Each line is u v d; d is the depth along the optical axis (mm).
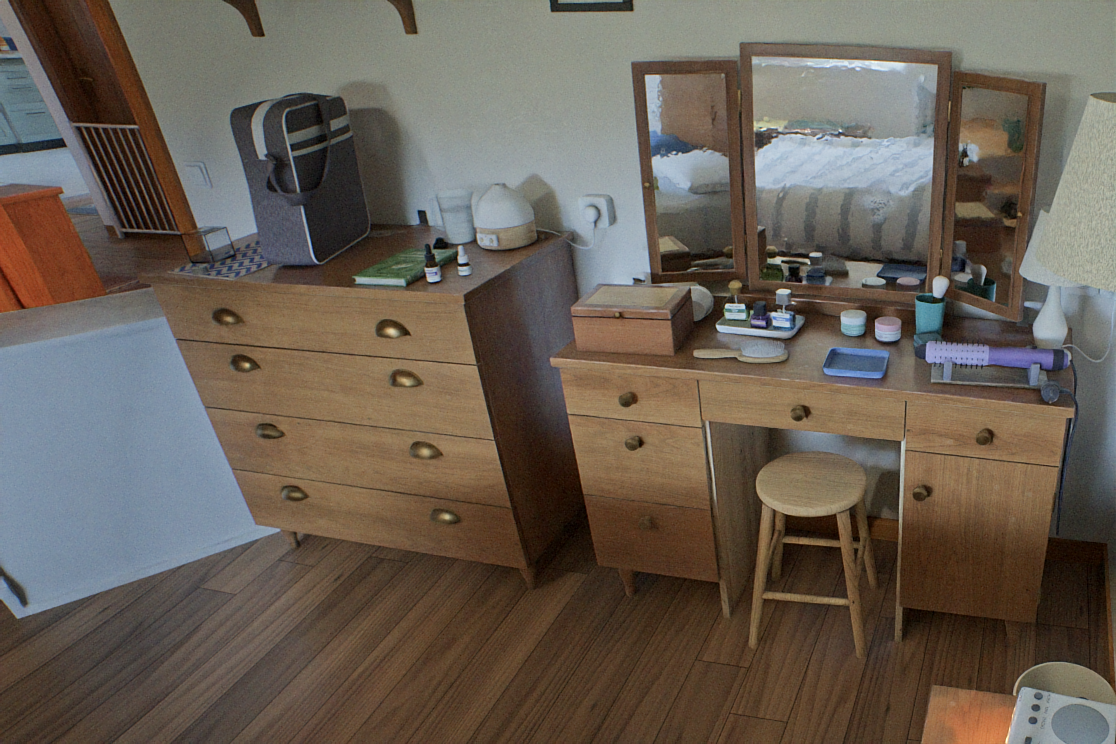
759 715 2014
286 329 1922
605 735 1926
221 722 1837
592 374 1920
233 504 2379
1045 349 1861
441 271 1924
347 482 2166
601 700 2017
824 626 2299
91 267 3151
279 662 2022
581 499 2502
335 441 2093
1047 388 1790
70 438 2016
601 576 2421
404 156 2179
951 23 1851
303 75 2083
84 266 3122
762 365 1903
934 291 2029
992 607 2130
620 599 2341
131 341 2031
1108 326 2197
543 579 2392
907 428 1888
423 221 2277
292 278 1870
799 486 2057
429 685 2007
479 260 1998
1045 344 1942
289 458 2152
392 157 2185
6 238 2634
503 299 1972
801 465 2139
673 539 2153
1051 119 1939
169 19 2039
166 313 1946
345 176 2015
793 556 2555
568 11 1915
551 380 2249
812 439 2504
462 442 2033
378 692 1971
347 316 1878
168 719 1828
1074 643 2289
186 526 2304
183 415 2188
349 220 2058
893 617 2345
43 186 2978
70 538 2101
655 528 2141
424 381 1949
